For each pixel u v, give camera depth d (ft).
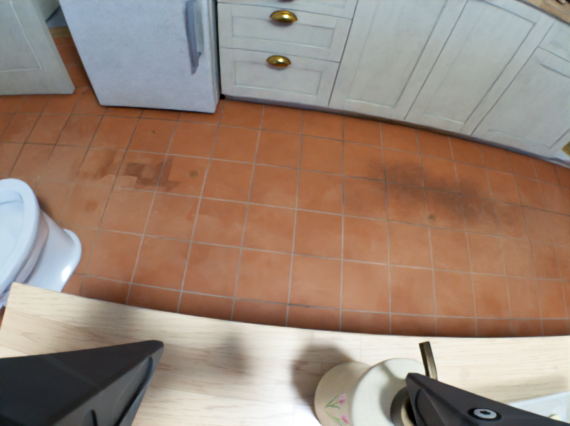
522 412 0.203
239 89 4.873
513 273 4.528
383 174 5.030
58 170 4.551
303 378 1.018
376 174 5.017
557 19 2.933
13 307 0.998
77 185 4.475
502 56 3.706
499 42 3.530
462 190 5.072
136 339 1.016
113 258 4.088
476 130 5.027
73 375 0.188
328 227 4.561
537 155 5.584
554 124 4.540
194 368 0.999
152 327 1.039
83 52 3.974
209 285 4.075
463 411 0.214
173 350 1.016
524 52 3.526
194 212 4.470
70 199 4.372
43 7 5.922
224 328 1.063
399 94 4.662
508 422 0.187
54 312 1.015
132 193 4.504
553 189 5.371
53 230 3.508
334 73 4.443
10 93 5.093
